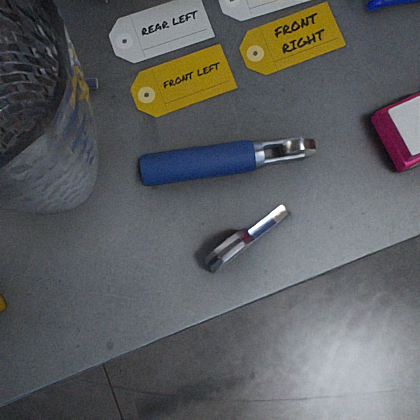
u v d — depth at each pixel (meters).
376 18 0.738
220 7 0.742
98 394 1.517
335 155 0.709
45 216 0.700
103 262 0.690
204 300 0.682
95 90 0.726
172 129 0.717
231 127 0.716
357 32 0.735
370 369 1.521
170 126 0.717
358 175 0.705
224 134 0.715
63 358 0.673
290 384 1.516
